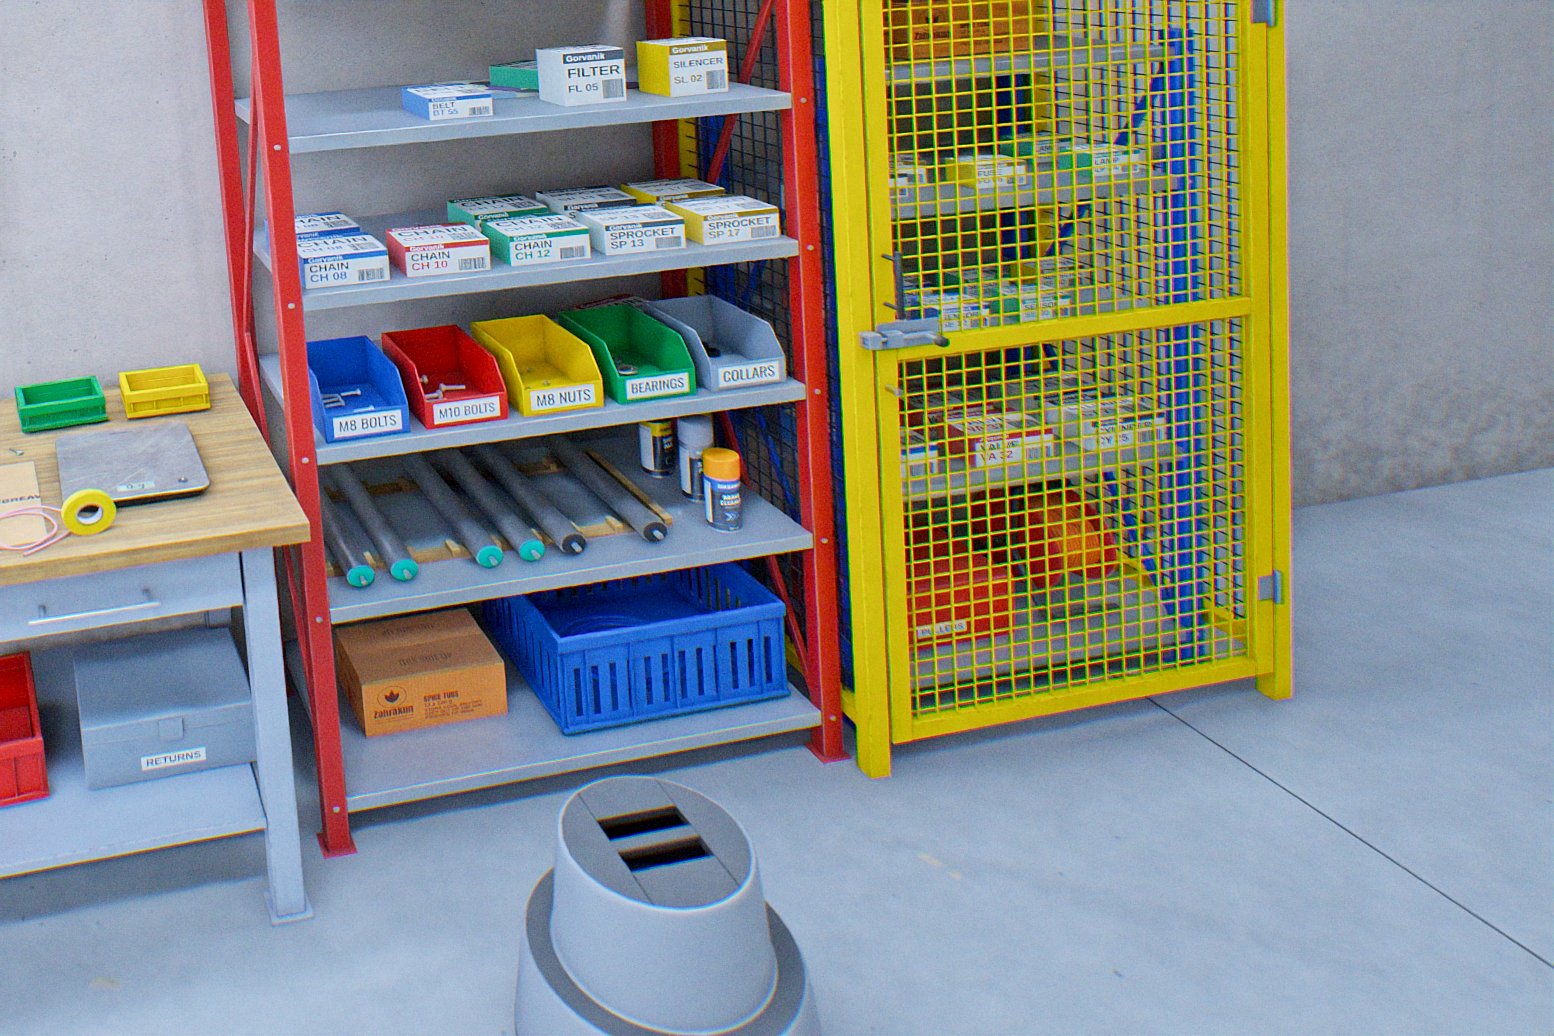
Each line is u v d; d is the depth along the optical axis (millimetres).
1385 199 3144
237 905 2101
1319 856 2071
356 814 2296
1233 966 1875
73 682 2447
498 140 2715
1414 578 2843
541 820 2253
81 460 2171
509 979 1926
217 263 2628
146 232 2596
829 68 2199
